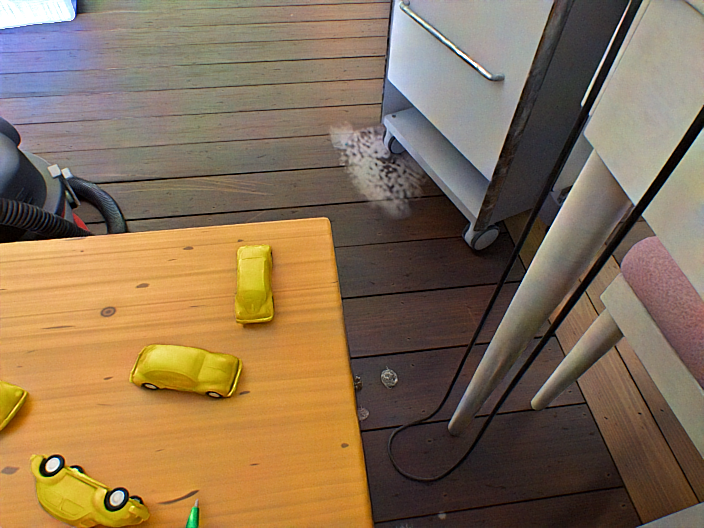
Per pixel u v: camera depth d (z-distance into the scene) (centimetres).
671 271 48.2
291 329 29.9
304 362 28.5
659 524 56.7
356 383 85.1
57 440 25.3
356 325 94.2
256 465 24.7
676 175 26.6
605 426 82.5
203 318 30.2
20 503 23.3
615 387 87.2
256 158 125.9
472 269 103.8
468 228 103.9
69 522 21.3
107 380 27.5
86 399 26.7
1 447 25.0
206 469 24.5
